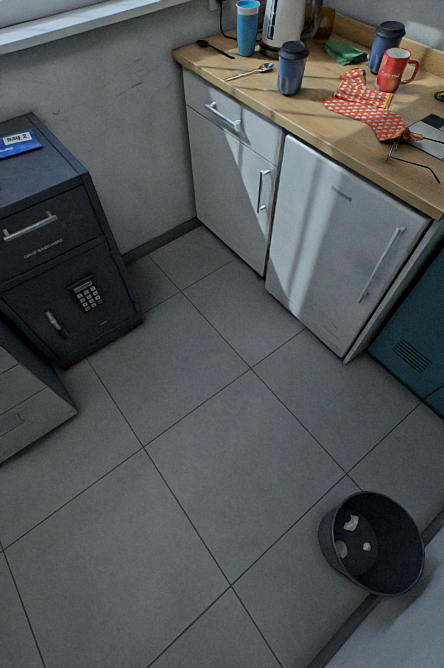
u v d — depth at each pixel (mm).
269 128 1185
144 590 1198
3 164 1048
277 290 1721
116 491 1362
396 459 1405
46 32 1074
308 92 1161
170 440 1460
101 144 1434
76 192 1049
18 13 1095
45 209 1026
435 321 1187
